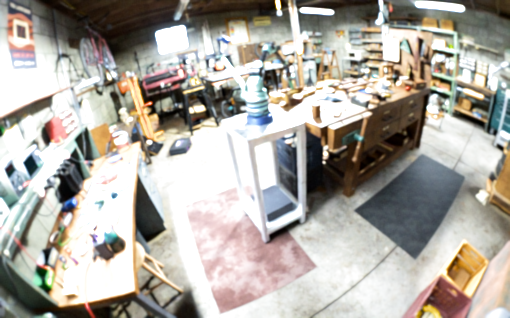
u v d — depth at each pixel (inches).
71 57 61.99
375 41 161.12
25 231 21.36
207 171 99.56
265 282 47.80
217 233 65.17
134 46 158.02
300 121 45.64
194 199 82.32
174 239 64.51
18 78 25.46
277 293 44.56
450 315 21.63
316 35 235.84
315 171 72.77
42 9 30.72
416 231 49.24
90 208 36.83
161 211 69.25
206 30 181.52
